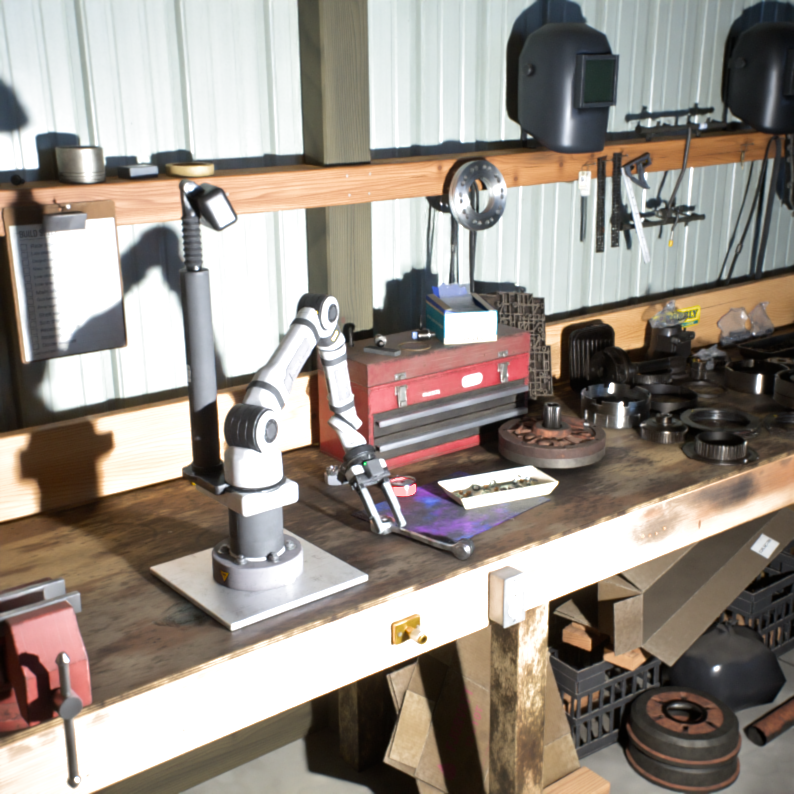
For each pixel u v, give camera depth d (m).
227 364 2.766
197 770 2.966
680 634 3.005
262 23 2.625
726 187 3.848
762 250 3.846
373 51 2.809
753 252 4.008
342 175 2.674
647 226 3.440
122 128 2.459
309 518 2.373
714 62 3.623
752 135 3.614
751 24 3.688
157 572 2.101
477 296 2.840
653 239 3.655
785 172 4.005
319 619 1.945
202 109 2.561
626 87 3.402
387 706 3.065
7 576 2.125
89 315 2.356
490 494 2.415
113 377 2.601
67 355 2.350
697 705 3.058
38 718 1.548
